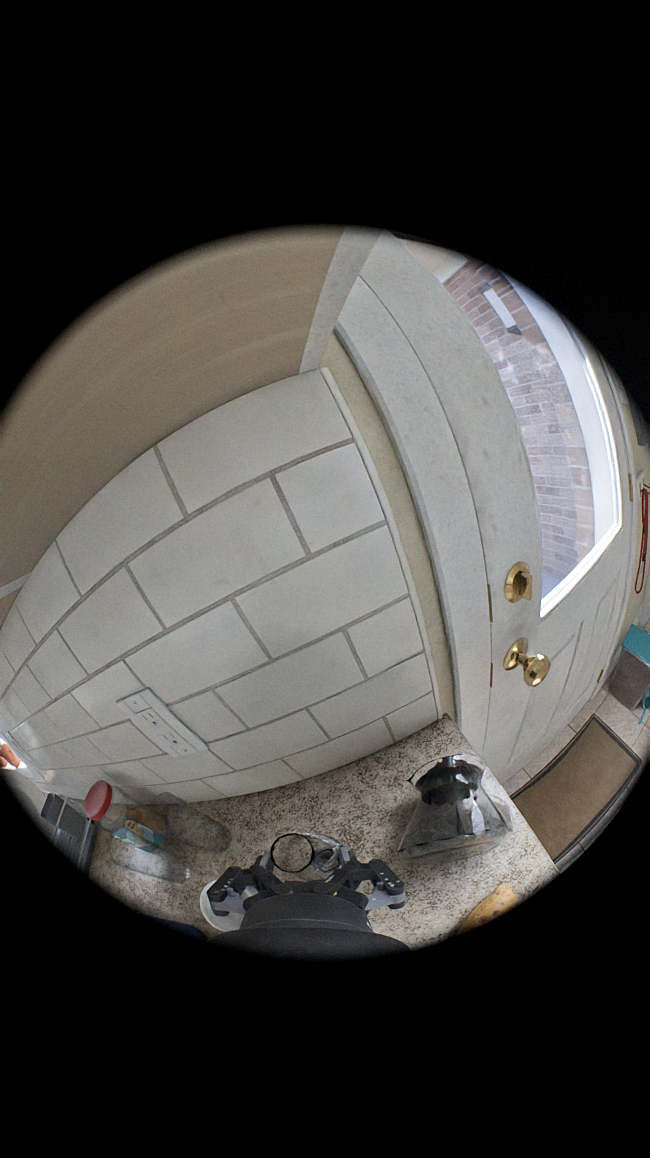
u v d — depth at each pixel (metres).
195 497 0.177
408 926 0.075
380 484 0.198
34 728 0.218
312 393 0.163
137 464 0.156
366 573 0.224
